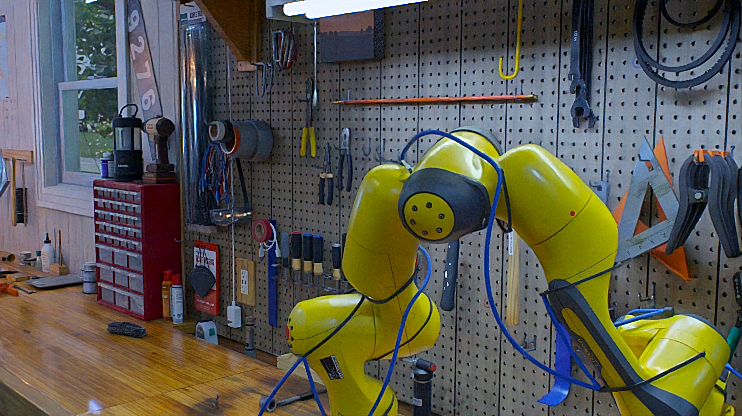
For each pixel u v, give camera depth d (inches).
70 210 131.32
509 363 65.42
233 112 92.88
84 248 129.98
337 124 79.20
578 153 59.13
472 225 38.27
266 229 86.11
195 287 99.68
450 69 67.74
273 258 88.40
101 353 87.42
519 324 64.36
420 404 69.77
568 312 38.45
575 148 59.28
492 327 66.47
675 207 52.04
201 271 98.23
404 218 38.94
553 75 60.22
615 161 56.93
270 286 89.22
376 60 74.37
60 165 141.22
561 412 61.99
